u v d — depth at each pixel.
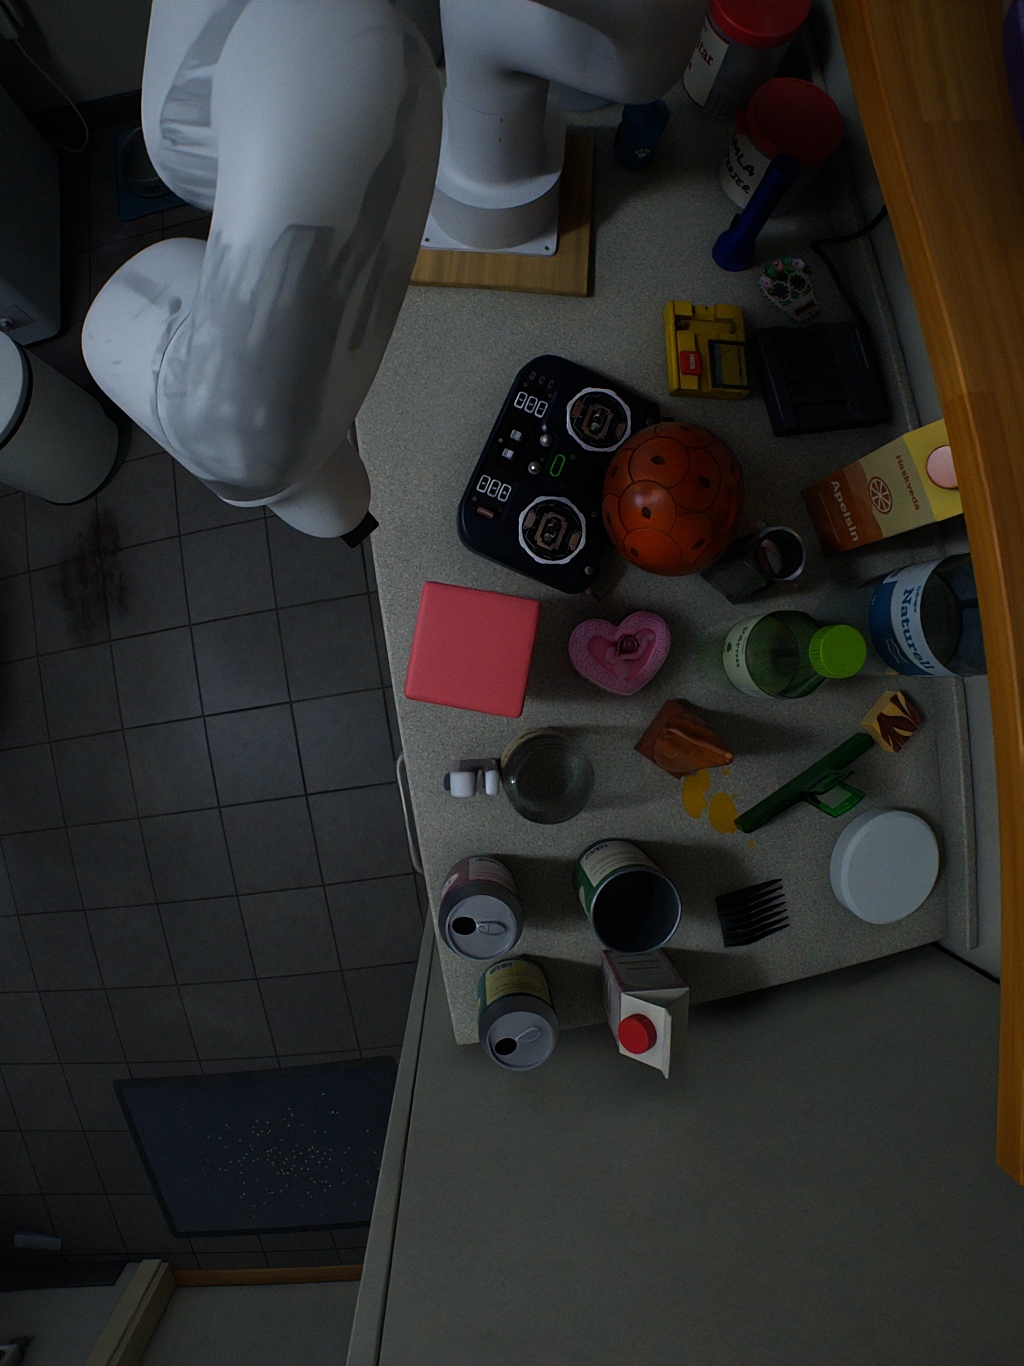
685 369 0.630
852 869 0.647
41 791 1.537
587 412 0.616
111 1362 1.287
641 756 0.667
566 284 0.640
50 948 1.549
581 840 0.668
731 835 0.672
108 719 1.538
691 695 0.667
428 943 1.035
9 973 1.547
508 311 0.651
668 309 0.633
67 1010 1.555
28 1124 1.560
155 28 0.187
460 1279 0.380
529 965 0.643
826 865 0.676
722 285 0.656
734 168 0.611
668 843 0.671
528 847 0.667
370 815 1.562
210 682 1.543
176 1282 1.583
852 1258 0.341
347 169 0.185
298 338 0.213
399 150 0.192
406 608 0.657
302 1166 1.578
